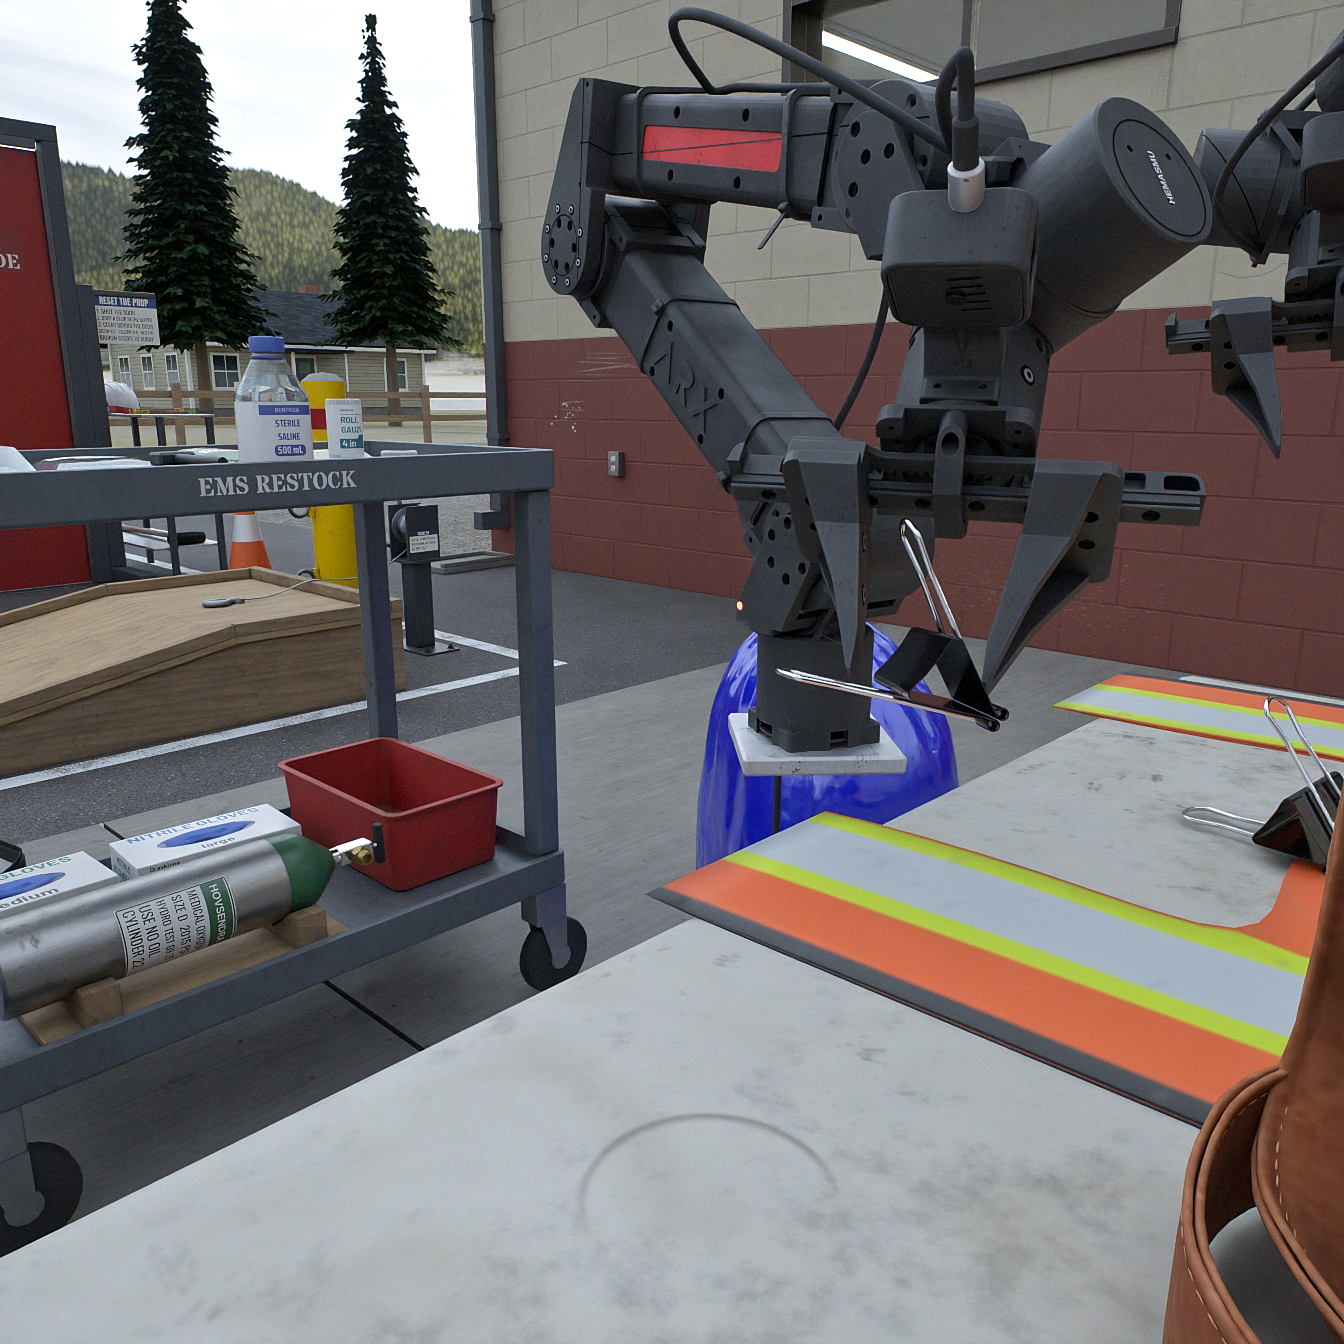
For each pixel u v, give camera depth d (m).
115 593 3.771
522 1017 0.337
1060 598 0.399
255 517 4.798
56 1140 1.399
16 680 2.978
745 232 4.758
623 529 5.618
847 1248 0.246
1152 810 0.508
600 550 5.768
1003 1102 0.297
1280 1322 0.226
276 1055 1.581
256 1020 1.669
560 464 5.866
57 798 2.588
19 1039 1.253
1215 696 0.694
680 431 5.227
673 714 3.286
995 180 0.411
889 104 0.418
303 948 1.390
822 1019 0.336
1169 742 0.608
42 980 1.215
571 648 4.146
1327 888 0.241
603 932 1.947
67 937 1.238
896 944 0.378
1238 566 3.619
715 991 0.352
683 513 5.308
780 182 0.511
